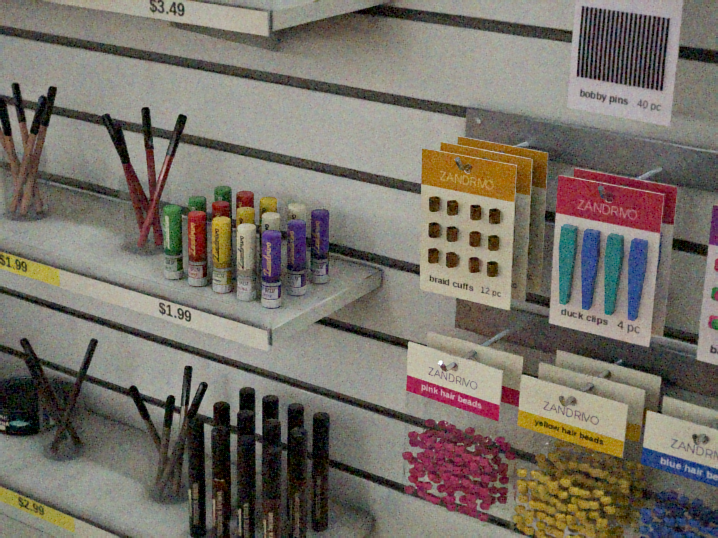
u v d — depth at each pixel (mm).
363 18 1163
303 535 1255
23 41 1402
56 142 1419
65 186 1432
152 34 1301
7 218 1333
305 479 1236
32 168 1324
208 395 1404
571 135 1077
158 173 1351
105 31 1334
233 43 1250
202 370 1398
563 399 1014
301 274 1154
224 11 1021
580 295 1004
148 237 1291
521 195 1037
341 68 1191
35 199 1335
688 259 1061
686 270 1065
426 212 1056
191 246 1162
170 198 1352
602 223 973
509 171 1004
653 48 912
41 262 1227
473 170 1020
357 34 1171
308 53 1206
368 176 1225
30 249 1252
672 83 910
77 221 1329
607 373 1086
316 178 1242
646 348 1096
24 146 1333
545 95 1088
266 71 1239
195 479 1248
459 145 1052
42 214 1347
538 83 1089
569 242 984
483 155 1043
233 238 1294
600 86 944
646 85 923
